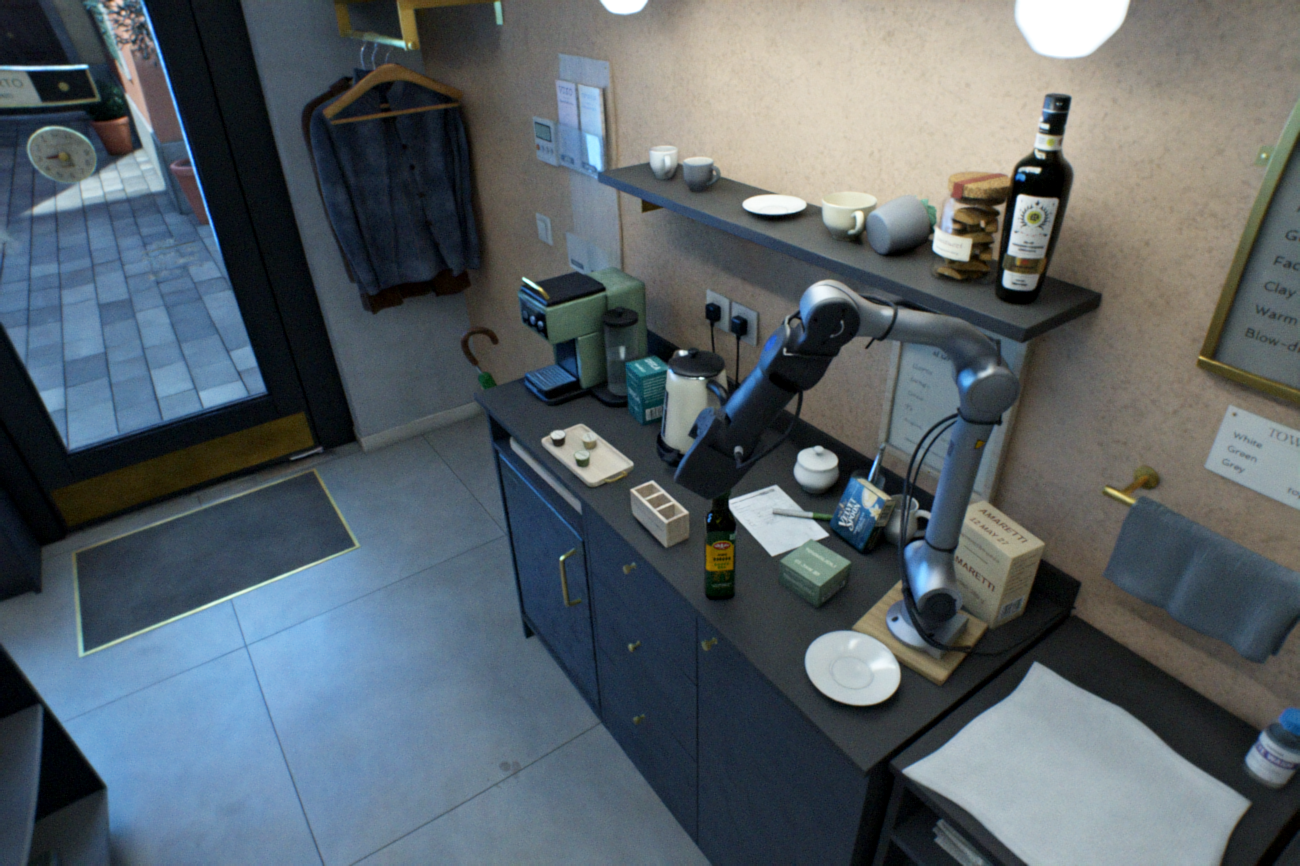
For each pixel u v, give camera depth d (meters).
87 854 1.760
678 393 1.576
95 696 2.258
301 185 2.759
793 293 1.582
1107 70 0.958
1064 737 1.058
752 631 1.250
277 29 2.507
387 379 3.264
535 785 1.998
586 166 2.010
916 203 1.171
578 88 1.942
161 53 2.463
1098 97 0.978
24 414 2.658
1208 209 0.915
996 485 1.313
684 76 1.644
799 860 1.340
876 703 1.127
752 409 1.000
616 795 1.968
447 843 1.868
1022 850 0.923
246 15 2.503
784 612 1.283
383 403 3.300
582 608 1.874
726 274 1.746
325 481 3.179
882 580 1.341
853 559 1.388
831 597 1.310
